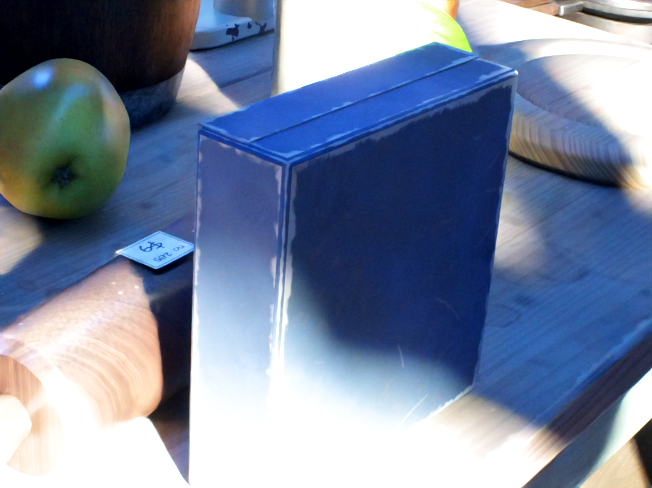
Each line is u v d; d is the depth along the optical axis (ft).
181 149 2.291
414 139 1.381
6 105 1.921
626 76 2.610
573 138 2.294
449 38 2.379
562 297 1.923
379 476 1.515
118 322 1.465
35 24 2.187
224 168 1.280
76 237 1.976
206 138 1.283
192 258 1.595
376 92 1.398
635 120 2.394
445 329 1.569
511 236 2.087
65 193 1.911
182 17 2.305
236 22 2.792
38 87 1.911
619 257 2.050
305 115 1.326
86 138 1.889
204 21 2.775
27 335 1.398
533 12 3.180
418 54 1.518
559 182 2.288
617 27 4.559
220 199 1.296
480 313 1.626
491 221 1.570
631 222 2.162
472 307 1.604
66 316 1.442
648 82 2.590
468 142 1.469
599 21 4.571
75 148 1.881
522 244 2.065
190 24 2.346
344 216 1.327
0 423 1.356
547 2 4.499
